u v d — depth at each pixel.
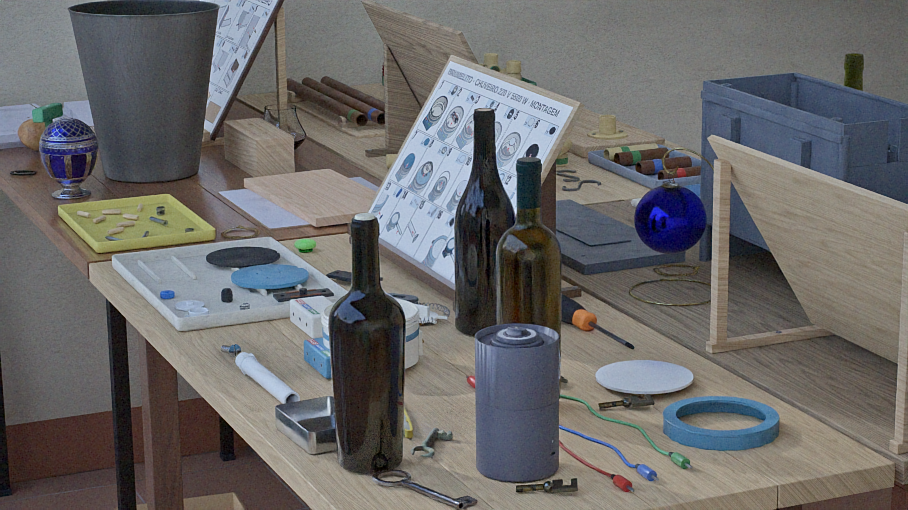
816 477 2.168
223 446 4.462
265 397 2.440
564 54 4.654
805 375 2.497
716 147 2.532
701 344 2.623
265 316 2.740
